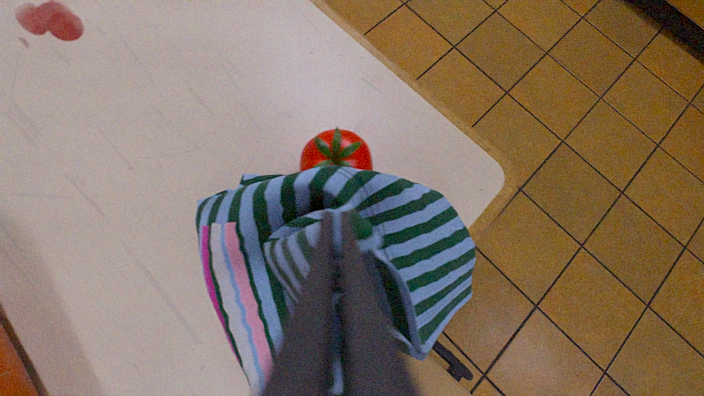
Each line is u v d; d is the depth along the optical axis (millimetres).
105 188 218
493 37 1225
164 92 241
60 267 203
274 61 256
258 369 191
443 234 218
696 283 1030
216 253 189
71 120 229
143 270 206
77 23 249
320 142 193
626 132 1162
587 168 1108
